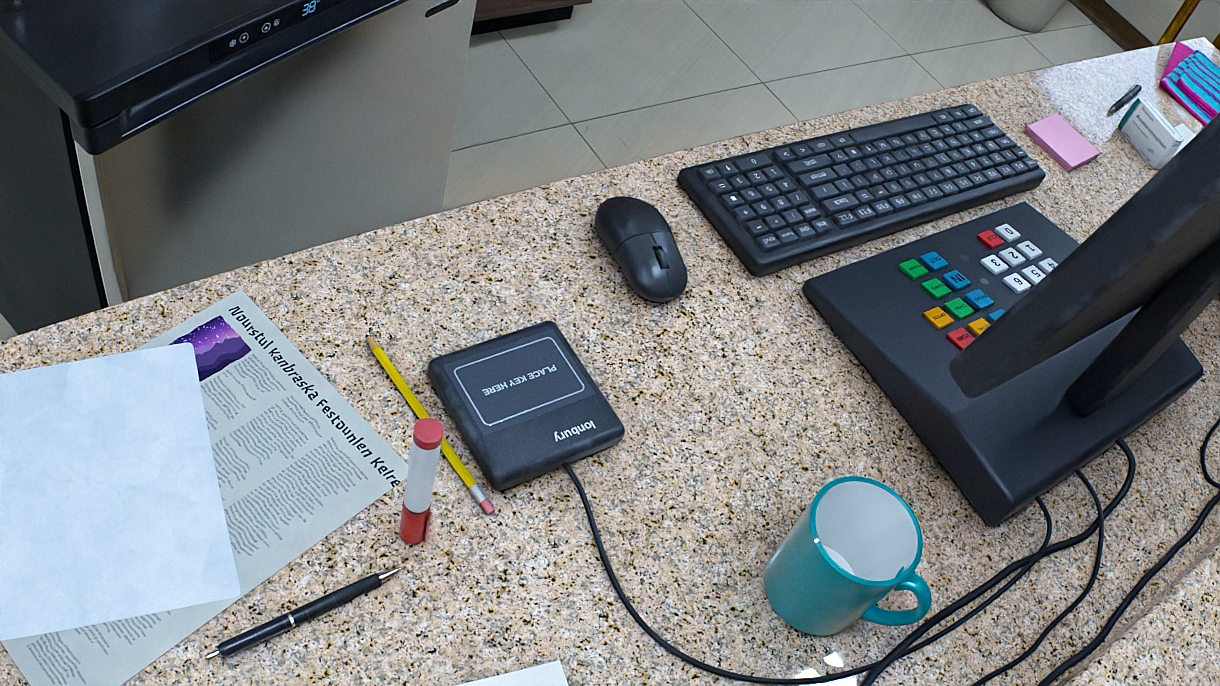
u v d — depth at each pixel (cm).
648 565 70.5
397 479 70.2
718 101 256.2
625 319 83.9
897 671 69.4
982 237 97.4
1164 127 117.0
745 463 77.7
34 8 94.7
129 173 99.9
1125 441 88.7
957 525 78.5
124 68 91.8
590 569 69.4
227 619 61.2
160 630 59.4
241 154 113.6
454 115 147.7
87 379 68.9
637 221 85.8
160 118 98.5
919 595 64.3
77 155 97.5
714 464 77.0
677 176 96.4
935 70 292.5
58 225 112.9
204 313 74.8
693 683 65.8
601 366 80.4
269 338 74.8
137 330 72.6
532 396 74.2
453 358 74.7
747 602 70.4
